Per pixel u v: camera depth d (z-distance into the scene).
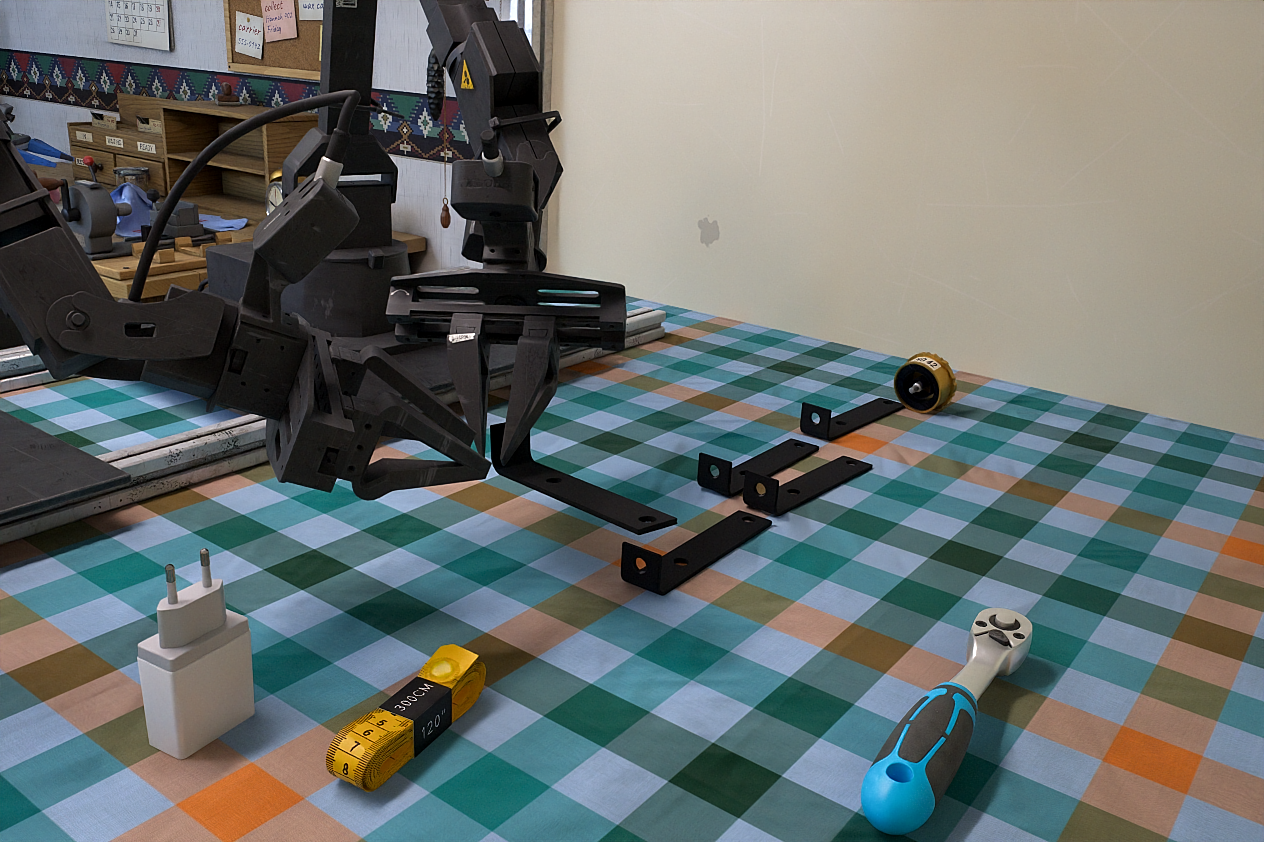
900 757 0.480
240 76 2.447
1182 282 1.016
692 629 0.632
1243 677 0.614
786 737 0.539
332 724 0.530
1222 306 1.001
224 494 0.774
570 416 0.967
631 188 1.372
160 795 0.476
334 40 0.933
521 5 1.365
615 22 1.326
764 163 1.250
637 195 1.369
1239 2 0.936
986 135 1.092
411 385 0.619
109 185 2.585
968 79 1.089
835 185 1.204
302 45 2.288
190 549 0.693
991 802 0.501
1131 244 1.035
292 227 0.518
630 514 0.597
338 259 0.980
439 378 0.932
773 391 1.066
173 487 0.772
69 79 2.860
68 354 0.504
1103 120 1.024
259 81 2.413
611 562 0.706
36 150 2.235
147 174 2.463
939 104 1.113
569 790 0.493
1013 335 1.124
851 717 0.558
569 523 0.758
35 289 0.502
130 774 0.488
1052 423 1.018
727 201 1.292
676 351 1.182
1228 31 0.946
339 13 0.923
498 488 0.809
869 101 1.157
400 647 0.598
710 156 1.291
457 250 2.185
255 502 0.764
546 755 0.516
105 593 0.636
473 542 0.723
